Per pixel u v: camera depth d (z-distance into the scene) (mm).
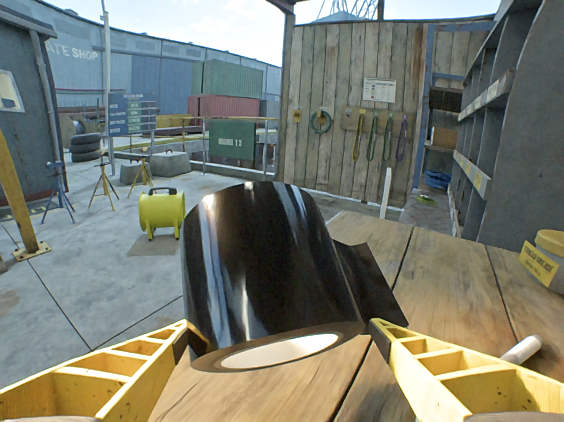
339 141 3708
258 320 93
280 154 4245
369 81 3236
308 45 3483
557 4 365
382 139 3397
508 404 65
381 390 179
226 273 106
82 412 63
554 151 410
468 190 936
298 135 3997
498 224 501
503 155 460
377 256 389
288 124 4027
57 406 63
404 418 154
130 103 4768
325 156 3879
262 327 91
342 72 3382
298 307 96
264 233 114
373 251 403
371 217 546
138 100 4910
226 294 101
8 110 2808
